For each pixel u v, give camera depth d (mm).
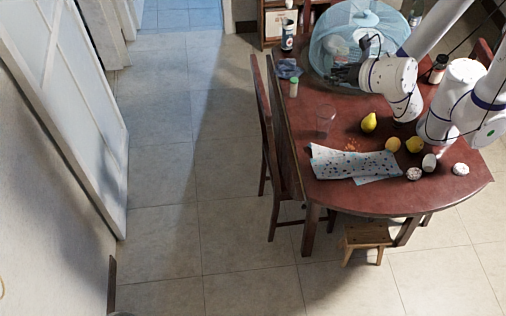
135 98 2890
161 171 2568
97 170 2011
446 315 2128
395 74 1104
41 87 1474
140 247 2297
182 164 2598
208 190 2500
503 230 2393
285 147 1701
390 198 1512
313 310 2130
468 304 2160
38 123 1522
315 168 1573
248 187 2515
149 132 2731
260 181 2350
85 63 2035
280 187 1884
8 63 1301
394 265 2267
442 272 2251
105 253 2105
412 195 1521
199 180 2537
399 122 1647
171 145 2676
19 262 1269
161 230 2354
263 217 2408
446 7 1111
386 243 2051
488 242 2352
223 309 2125
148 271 2225
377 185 1541
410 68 1100
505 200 2501
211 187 2511
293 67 1804
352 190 1527
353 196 1514
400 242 2274
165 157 2625
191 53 3145
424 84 1827
